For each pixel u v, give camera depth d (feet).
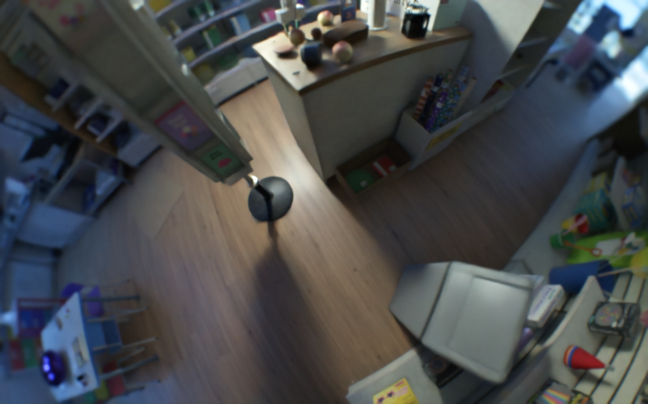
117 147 5.145
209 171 2.531
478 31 2.321
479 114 4.117
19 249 3.128
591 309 1.494
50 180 3.234
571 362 1.238
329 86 2.247
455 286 1.856
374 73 2.400
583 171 3.668
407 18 2.047
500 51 2.241
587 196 3.126
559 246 2.972
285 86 2.542
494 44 2.246
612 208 2.485
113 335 2.939
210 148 2.324
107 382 2.466
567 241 2.941
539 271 3.107
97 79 0.843
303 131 3.368
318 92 2.248
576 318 1.527
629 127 2.540
